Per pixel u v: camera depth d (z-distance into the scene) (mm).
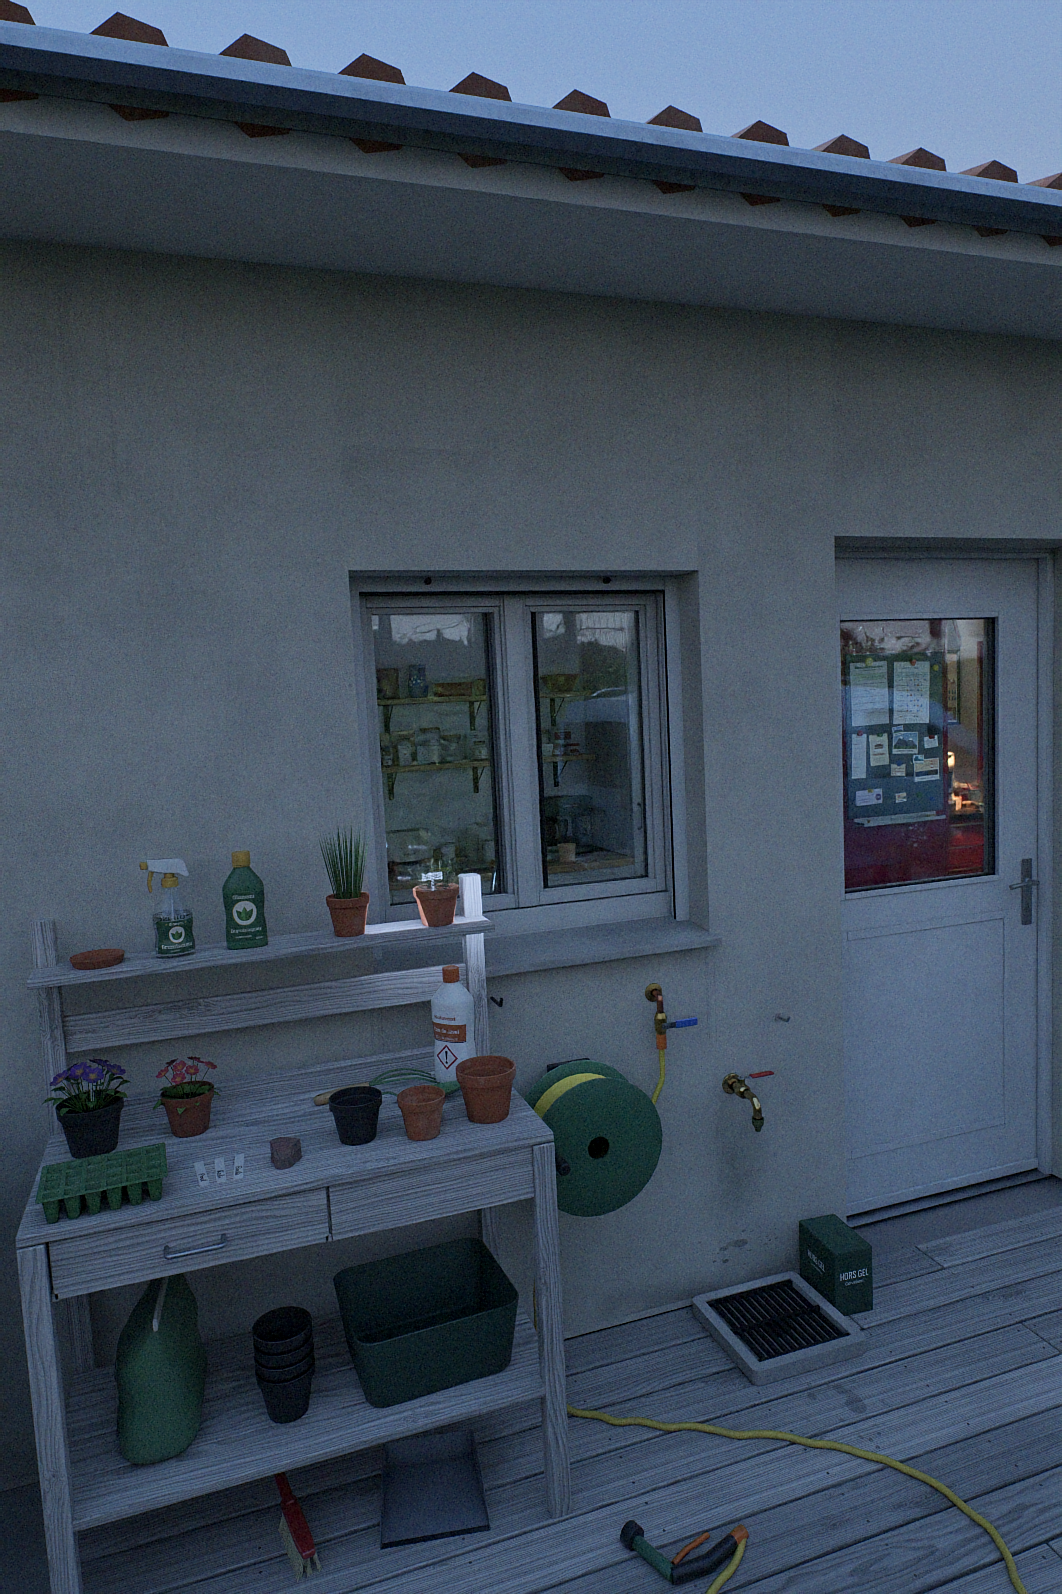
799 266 2373
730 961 2761
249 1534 2085
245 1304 2387
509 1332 2102
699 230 2167
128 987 2244
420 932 2256
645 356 2541
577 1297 2682
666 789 2844
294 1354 1965
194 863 2271
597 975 2629
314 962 2379
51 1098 1999
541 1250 2027
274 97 1773
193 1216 1804
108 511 2157
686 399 2587
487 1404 2018
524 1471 2221
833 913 2862
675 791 2792
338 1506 2148
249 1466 1880
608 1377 2517
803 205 2166
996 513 2946
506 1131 2034
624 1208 2709
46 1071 2113
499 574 2538
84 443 2131
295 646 2308
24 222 1994
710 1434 2305
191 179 1866
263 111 1781
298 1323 2058
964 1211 3267
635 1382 2494
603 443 2521
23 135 1678
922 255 2346
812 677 2778
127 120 1721
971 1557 1946
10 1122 2185
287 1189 1849
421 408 2363
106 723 2188
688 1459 2233
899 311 2686
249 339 2225
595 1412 2374
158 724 2223
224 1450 1925
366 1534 2071
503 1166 1999
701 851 2740
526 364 2439
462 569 2425
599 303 2489
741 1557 1961
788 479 2705
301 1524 2030
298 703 2321
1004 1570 1915
